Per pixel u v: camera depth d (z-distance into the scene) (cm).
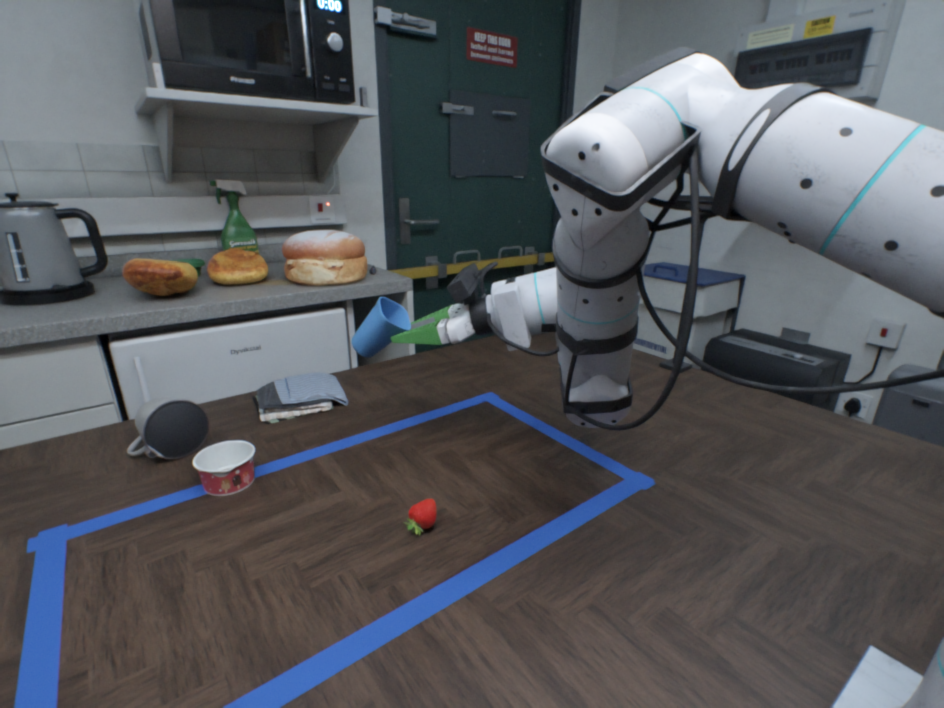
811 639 53.2
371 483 79.3
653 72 45.6
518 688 47.8
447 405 106.4
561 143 43.0
